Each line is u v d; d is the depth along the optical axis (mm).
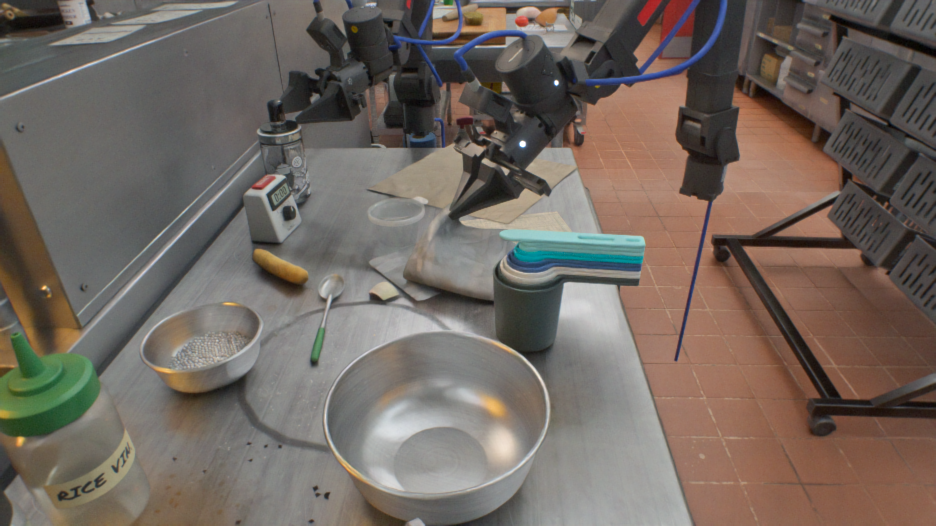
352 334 634
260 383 570
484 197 713
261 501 452
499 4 3326
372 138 3554
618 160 3494
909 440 1600
